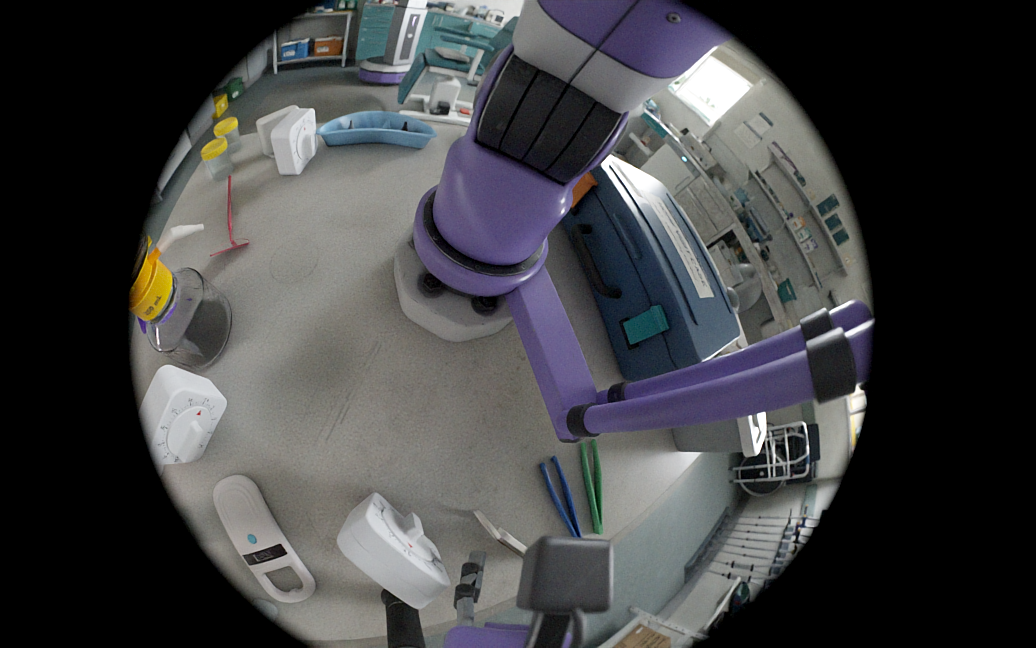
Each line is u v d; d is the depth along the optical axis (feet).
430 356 0.806
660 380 0.463
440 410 0.756
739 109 4.239
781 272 4.838
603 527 0.793
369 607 0.405
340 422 0.623
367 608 0.401
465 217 0.497
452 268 0.571
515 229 0.510
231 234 0.616
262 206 0.707
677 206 1.332
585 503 0.809
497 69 0.253
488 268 0.601
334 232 0.813
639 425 0.358
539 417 0.874
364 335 0.743
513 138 0.345
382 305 0.801
